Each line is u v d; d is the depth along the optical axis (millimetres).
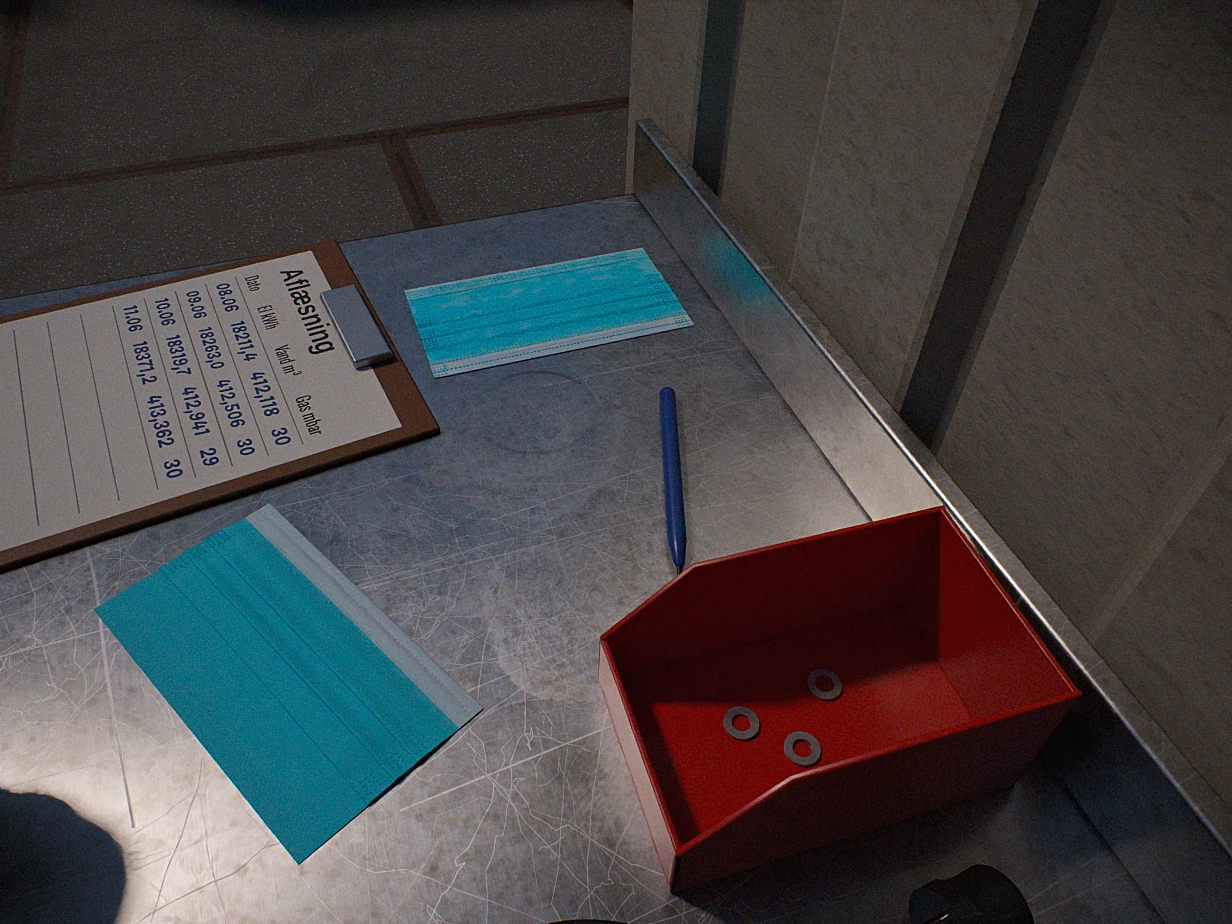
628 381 586
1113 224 366
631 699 428
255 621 449
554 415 563
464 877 375
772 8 564
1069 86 369
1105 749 378
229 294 629
